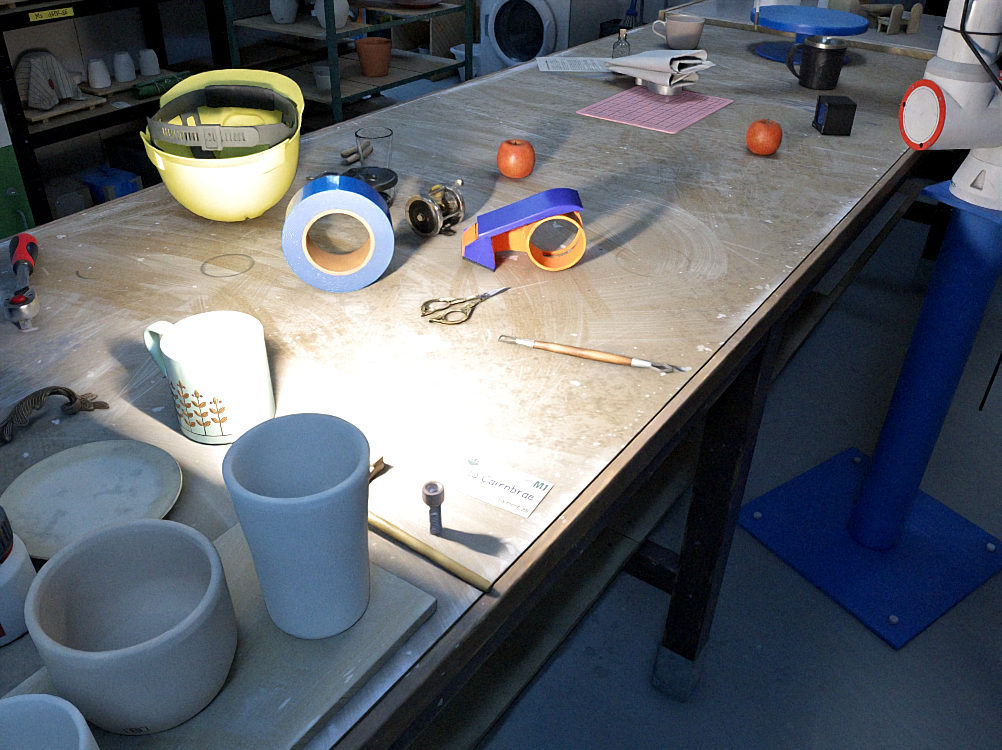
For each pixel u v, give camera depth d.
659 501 1.531
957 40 1.287
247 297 1.009
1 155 2.700
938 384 1.650
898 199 2.814
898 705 1.575
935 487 2.113
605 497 0.736
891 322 2.830
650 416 0.816
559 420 0.809
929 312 1.605
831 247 1.176
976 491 2.100
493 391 0.849
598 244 1.148
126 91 3.211
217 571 0.505
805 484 2.101
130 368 0.875
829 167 1.434
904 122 1.410
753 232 1.192
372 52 3.275
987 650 1.682
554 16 4.531
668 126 1.603
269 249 1.122
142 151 3.274
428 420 0.806
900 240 3.409
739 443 1.236
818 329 2.781
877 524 1.872
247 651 0.563
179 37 3.591
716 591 1.454
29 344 0.913
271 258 1.099
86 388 0.843
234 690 0.537
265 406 0.781
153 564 0.560
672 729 1.534
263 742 0.506
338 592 0.551
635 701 1.584
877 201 1.364
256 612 0.592
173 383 0.743
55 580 0.510
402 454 0.762
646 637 1.713
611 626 1.736
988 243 1.477
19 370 0.869
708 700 1.587
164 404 0.822
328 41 2.906
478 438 0.784
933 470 2.170
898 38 2.315
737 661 1.663
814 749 1.498
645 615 1.761
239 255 1.106
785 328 2.068
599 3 4.680
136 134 3.515
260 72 1.252
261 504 0.491
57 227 1.180
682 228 1.199
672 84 1.768
